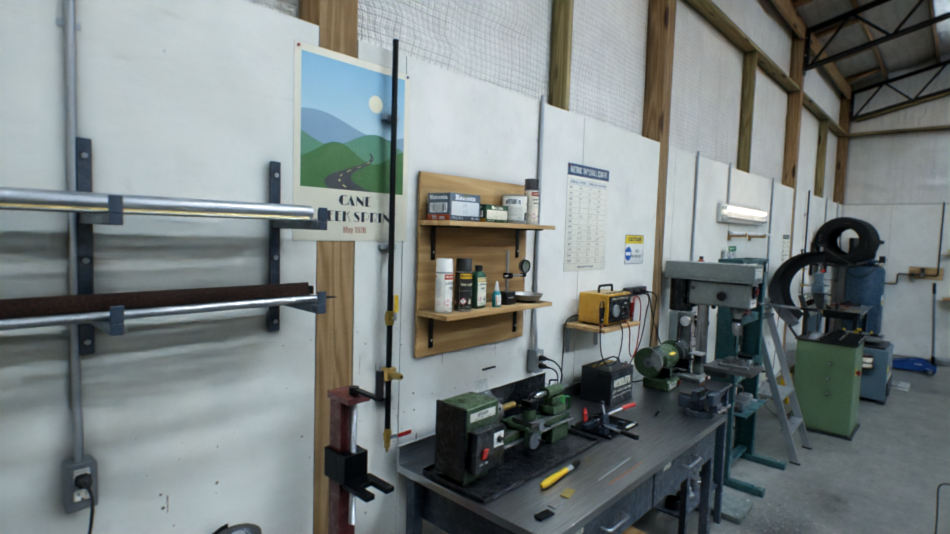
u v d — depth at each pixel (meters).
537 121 2.488
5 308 1.067
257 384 1.568
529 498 1.728
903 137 8.345
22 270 1.157
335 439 1.622
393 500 1.990
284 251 1.602
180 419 1.416
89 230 1.223
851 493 3.731
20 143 1.140
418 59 2.098
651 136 3.527
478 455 1.746
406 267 1.959
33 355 1.181
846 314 6.960
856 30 6.733
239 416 1.534
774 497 3.638
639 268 3.386
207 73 1.408
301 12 1.707
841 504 3.570
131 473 1.339
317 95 1.645
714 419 2.535
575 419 2.475
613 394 2.686
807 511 3.464
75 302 1.151
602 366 2.773
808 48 6.167
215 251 1.454
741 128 5.032
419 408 2.056
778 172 6.203
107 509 1.306
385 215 1.870
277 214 1.438
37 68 1.153
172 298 1.293
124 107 1.275
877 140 8.570
